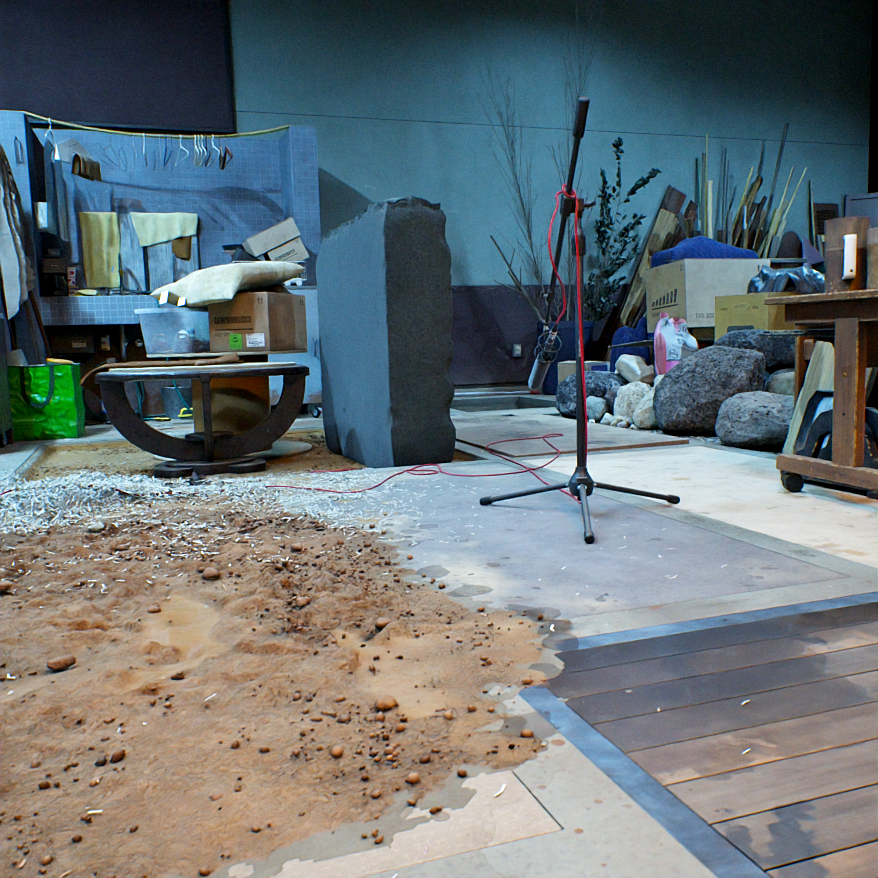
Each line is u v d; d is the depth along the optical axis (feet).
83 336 20.150
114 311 19.522
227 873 2.898
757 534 7.438
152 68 21.636
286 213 21.591
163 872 2.910
